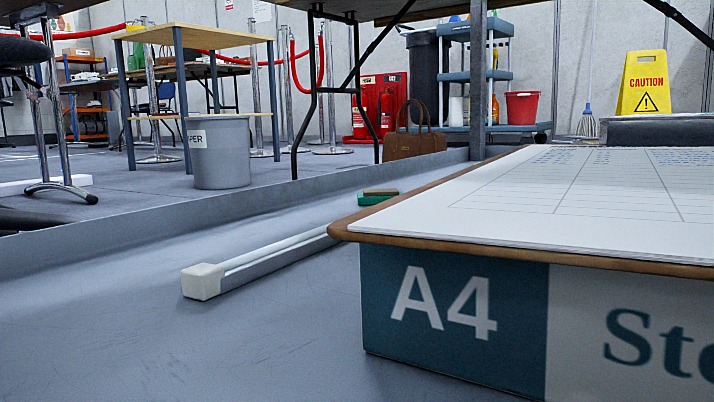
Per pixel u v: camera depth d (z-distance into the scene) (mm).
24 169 3206
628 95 2916
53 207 1684
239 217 402
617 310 123
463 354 149
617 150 306
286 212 432
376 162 2447
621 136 344
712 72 3340
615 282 122
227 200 392
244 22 5778
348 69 5042
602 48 3695
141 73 4388
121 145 5137
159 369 166
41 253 280
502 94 4180
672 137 328
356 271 263
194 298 229
